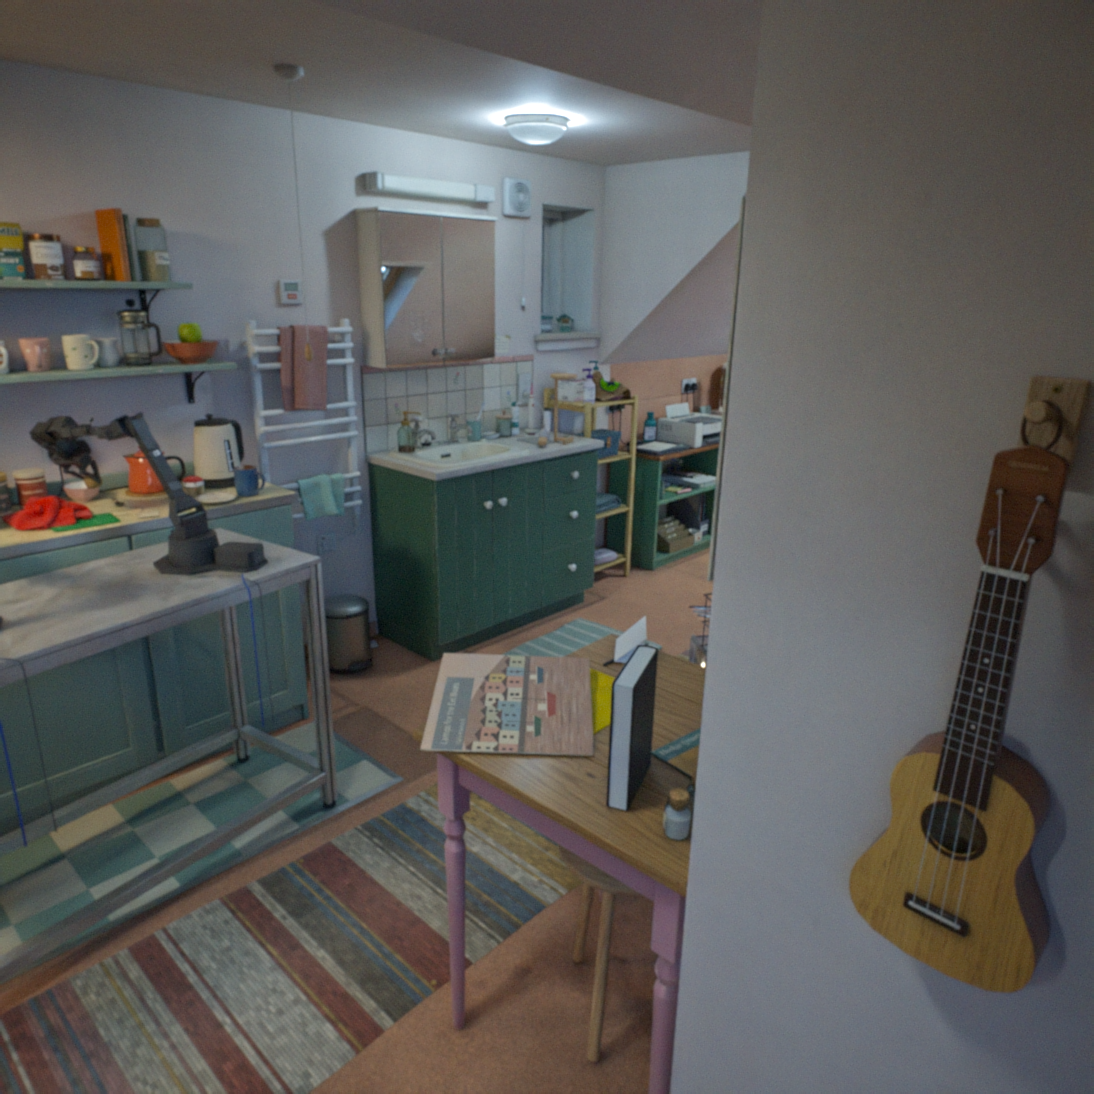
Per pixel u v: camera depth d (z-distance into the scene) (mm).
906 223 767
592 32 2306
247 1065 1723
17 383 2562
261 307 3082
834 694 924
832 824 962
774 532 933
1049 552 690
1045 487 682
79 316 2646
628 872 1335
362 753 2868
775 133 836
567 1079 1710
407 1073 1716
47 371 2507
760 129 846
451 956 1756
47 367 2511
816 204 822
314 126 3075
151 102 2659
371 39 2091
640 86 2615
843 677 911
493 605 3693
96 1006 1855
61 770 2458
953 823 851
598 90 2597
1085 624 734
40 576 2143
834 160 801
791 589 934
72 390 2679
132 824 2476
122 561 2267
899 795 826
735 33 2608
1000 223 714
